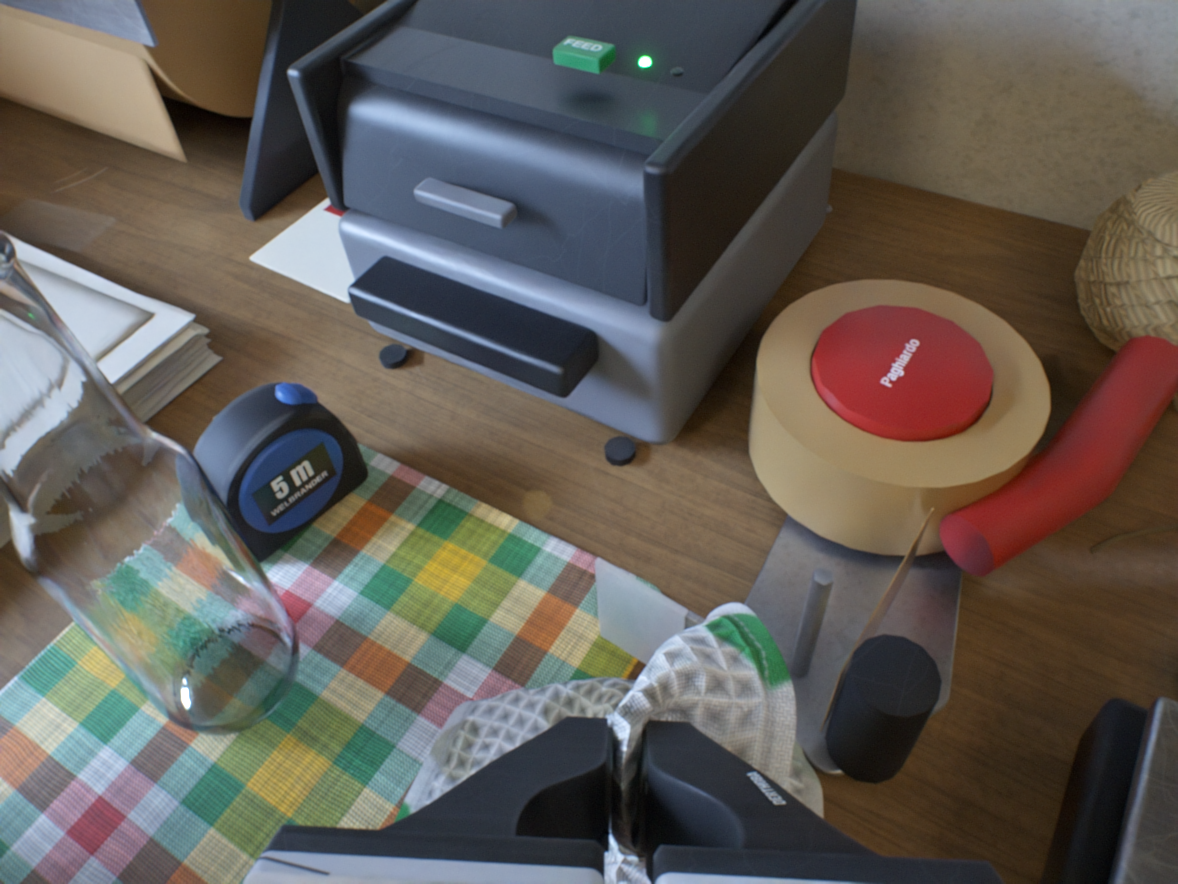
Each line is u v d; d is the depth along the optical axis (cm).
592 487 45.4
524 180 40.1
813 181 50.8
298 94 42.9
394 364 52.0
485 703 37.5
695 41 40.7
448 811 14.2
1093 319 47.7
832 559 40.8
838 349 40.7
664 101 38.5
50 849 35.7
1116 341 47.2
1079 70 51.0
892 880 11.0
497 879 10.8
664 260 37.3
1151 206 44.6
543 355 41.0
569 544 43.0
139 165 69.6
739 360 50.4
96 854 35.4
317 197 64.6
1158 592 39.0
